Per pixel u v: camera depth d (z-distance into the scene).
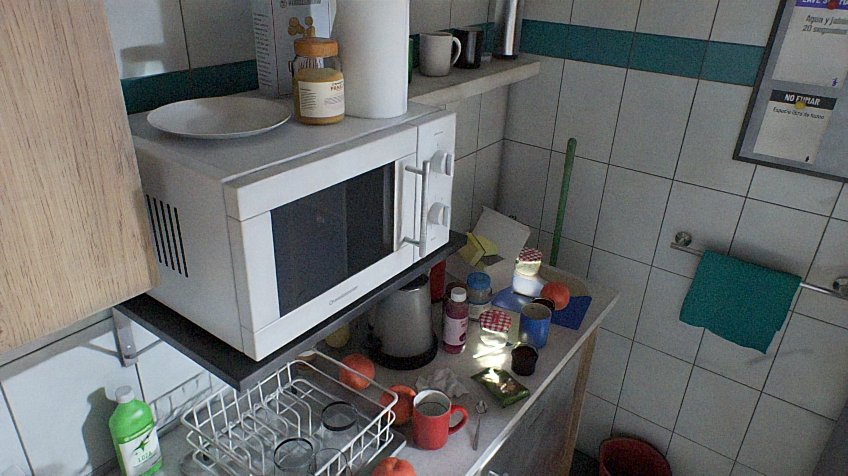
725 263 1.679
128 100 0.953
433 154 0.988
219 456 1.173
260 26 0.988
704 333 1.876
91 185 0.662
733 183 1.671
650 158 1.784
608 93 1.791
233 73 1.094
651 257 1.892
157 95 0.989
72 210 0.654
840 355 1.664
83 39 0.612
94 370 1.050
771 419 1.846
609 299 1.750
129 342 1.077
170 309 0.917
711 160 1.684
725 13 1.540
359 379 1.319
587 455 2.349
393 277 1.028
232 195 0.686
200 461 1.161
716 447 1.993
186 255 0.804
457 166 1.862
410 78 1.347
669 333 1.948
